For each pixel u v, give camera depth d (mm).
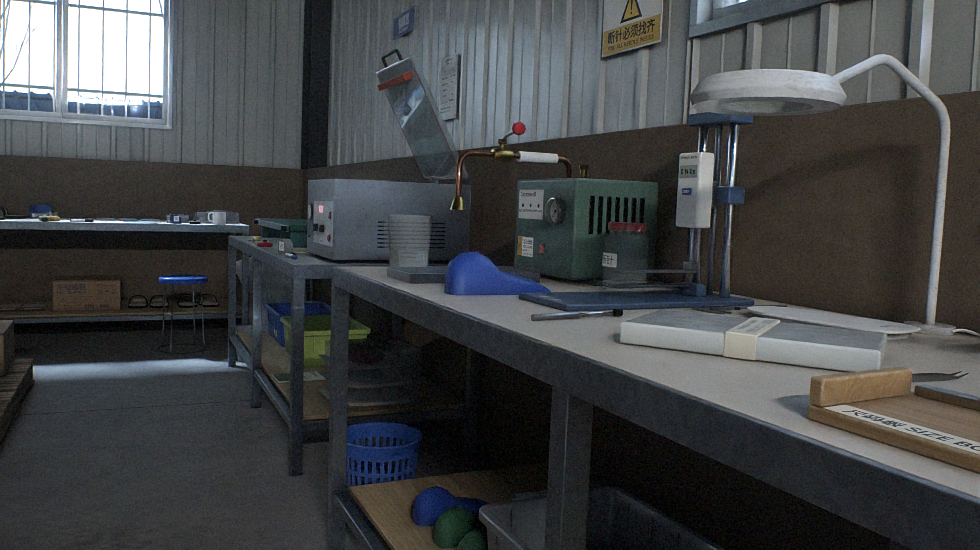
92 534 2143
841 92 975
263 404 3592
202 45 5668
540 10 2820
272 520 2303
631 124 2316
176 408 3459
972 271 1229
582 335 1088
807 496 613
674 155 1919
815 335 965
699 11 2017
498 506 1552
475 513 1889
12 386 3211
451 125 3599
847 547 1449
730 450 693
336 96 5570
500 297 1498
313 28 5689
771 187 1627
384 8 4537
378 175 4174
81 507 2324
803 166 1548
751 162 1680
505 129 3063
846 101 1615
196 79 5673
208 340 5105
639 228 1667
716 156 1548
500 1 3124
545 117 2792
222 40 5724
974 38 1356
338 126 5475
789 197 1582
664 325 1004
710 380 826
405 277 1710
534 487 2123
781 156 1601
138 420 3249
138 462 2742
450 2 3608
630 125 2321
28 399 3487
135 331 5319
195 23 5632
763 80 953
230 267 4309
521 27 2959
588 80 2531
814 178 1523
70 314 4728
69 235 5285
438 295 1492
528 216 1973
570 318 1243
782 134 1598
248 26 5794
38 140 5266
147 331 5339
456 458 2942
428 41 3833
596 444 2242
